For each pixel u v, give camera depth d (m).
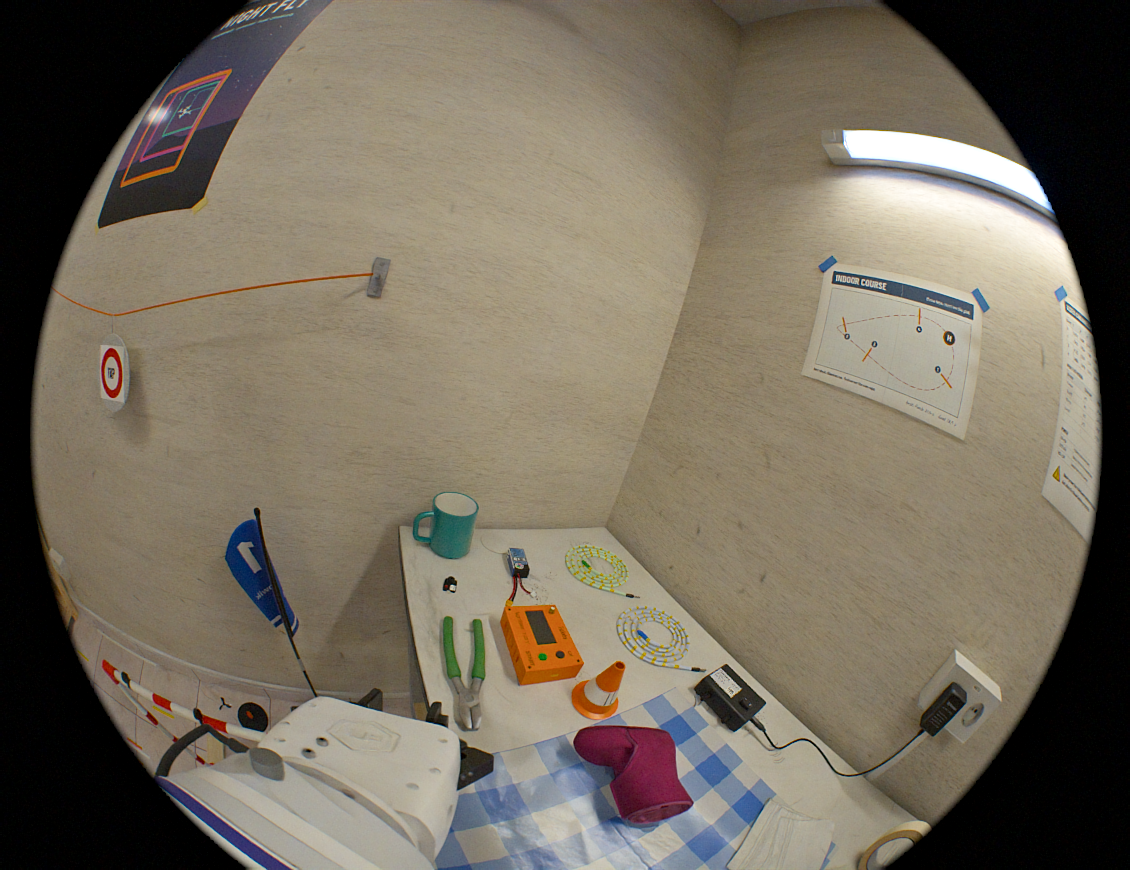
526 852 0.125
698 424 0.633
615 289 0.608
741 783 0.210
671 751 0.230
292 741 0.068
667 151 0.527
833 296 0.394
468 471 0.613
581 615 0.495
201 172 0.162
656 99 0.460
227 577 0.417
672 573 0.633
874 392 0.340
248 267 0.302
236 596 0.436
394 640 0.677
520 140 0.416
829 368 0.407
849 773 0.167
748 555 0.496
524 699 0.319
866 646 0.275
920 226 0.227
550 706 0.317
